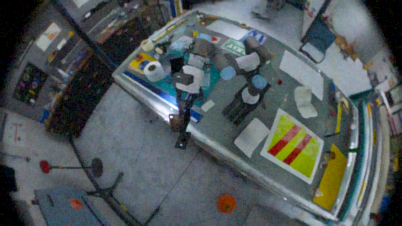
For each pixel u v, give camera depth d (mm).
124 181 1607
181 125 462
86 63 1327
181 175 1610
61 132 1370
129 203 1506
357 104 755
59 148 1313
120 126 1856
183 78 394
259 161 766
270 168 746
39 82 801
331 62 2064
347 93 1769
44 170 572
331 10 1806
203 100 893
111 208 1390
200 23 1146
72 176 1202
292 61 966
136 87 984
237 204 1448
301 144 752
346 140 701
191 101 493
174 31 1180
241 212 1408
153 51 1100
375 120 375
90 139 1835
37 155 692
